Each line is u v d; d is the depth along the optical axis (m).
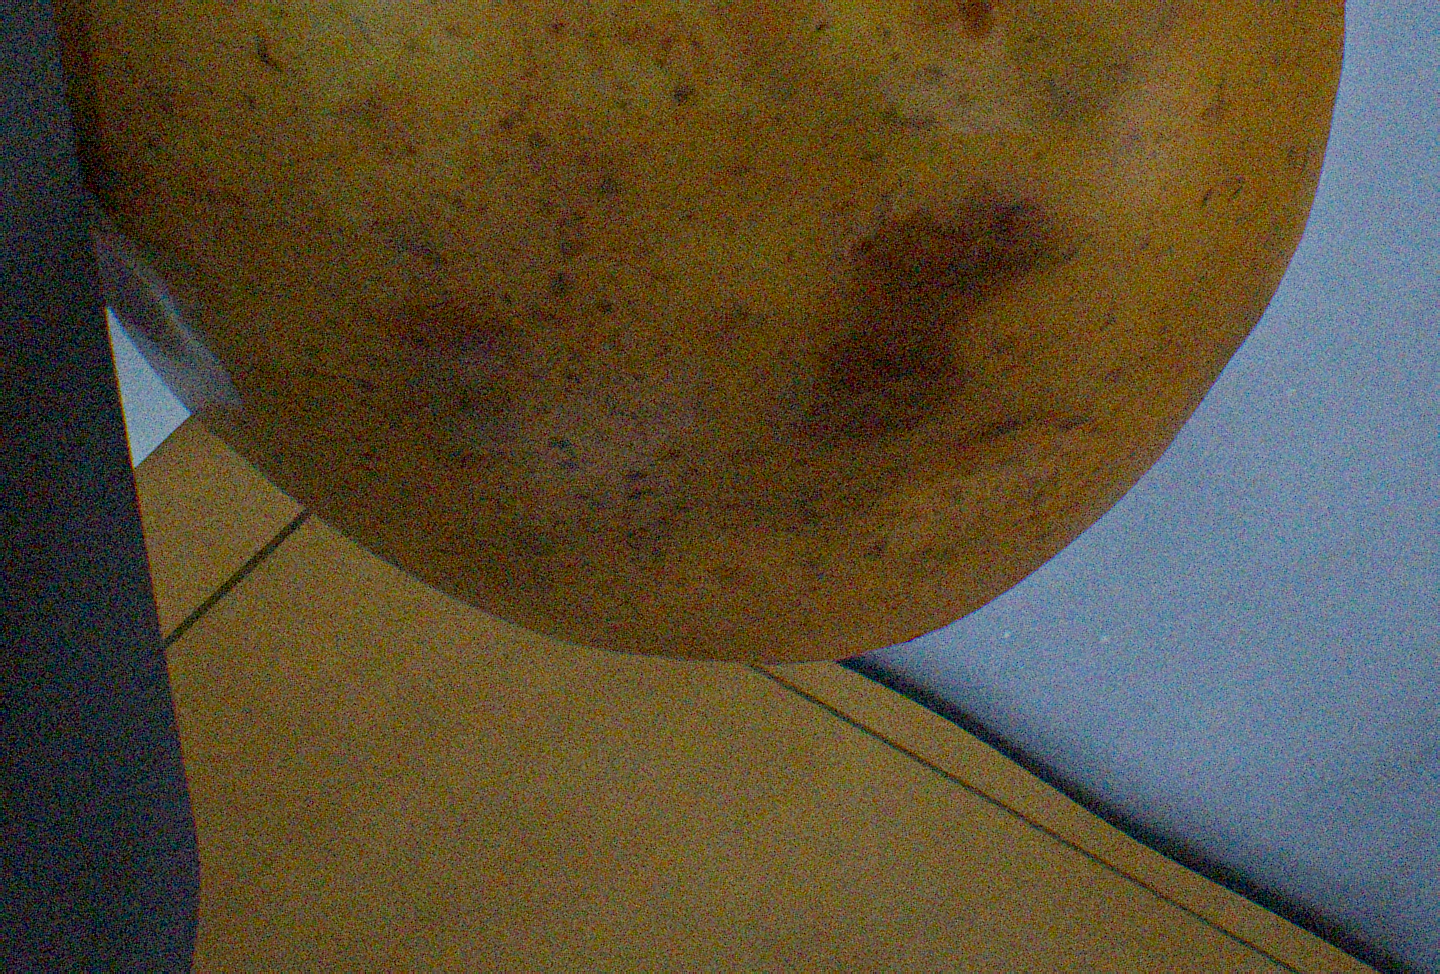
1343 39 0.121
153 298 0.106
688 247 0.096
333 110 0.094
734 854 0.229
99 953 0.099
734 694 0.218
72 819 0.094
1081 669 0.243
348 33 0.093
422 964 0.223
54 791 0.092
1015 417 0.107
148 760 0.107
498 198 0.095
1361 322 0.225
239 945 0.213
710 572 0.108
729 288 0.096
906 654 0.232
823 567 0.110
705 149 0.094
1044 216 0.099
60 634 0.092
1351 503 0.242
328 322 0.098
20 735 0.087
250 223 0.097
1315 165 0.118
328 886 0.211
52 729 0.091
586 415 0.100
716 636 0.115
